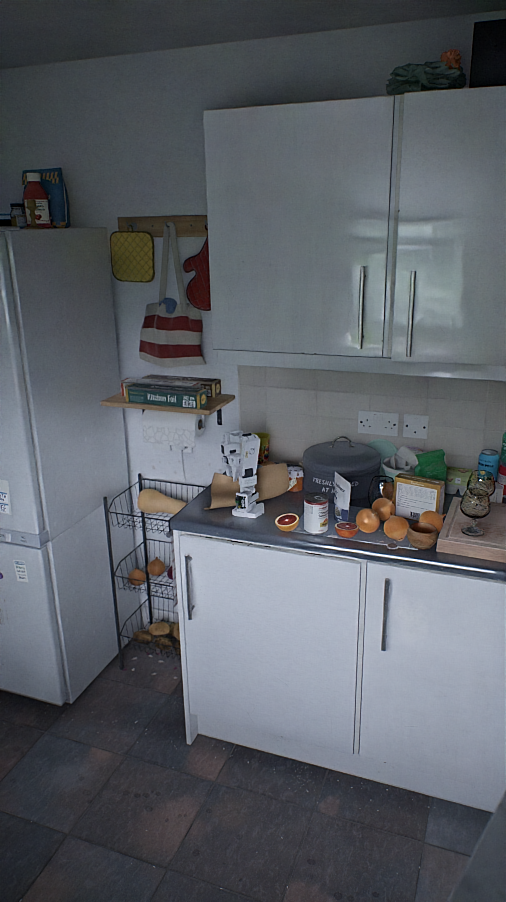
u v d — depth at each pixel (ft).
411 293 6.181
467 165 5.831
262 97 7.382
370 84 6.964
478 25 5.653
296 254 6.712
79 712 8.673
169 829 6.980
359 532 6.707
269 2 5.997
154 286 8.569
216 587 7.215
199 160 7.851
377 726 7.039
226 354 7.344
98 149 8.254
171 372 8.876
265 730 7.608
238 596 7.149
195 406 8.029
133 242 8.295
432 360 6.446
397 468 7.704
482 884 3.110
